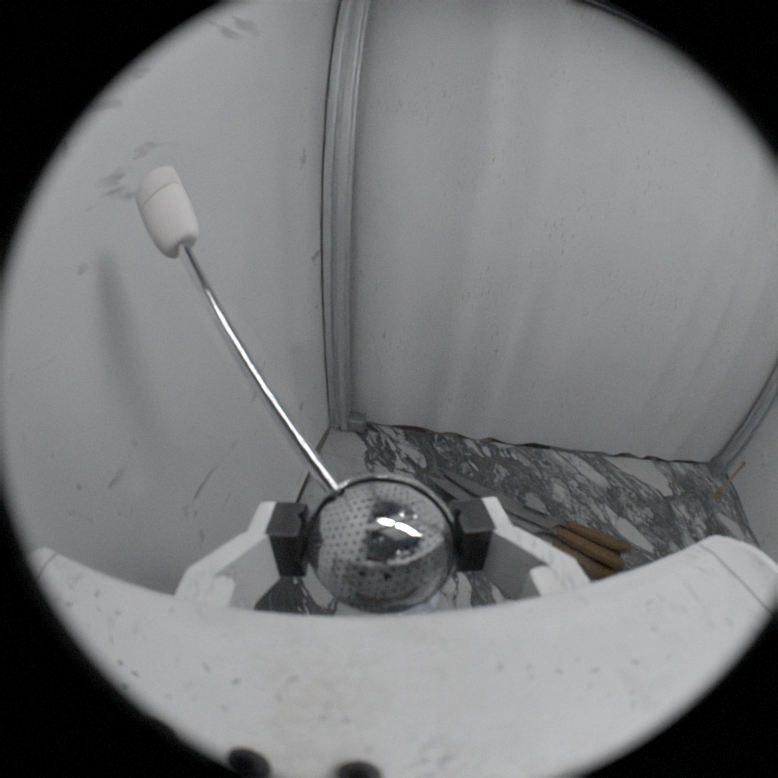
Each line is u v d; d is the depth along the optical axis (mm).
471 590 376
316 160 329
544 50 247
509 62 267
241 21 116
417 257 438
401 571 72
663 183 316
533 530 420
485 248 416
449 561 84
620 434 568
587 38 221
